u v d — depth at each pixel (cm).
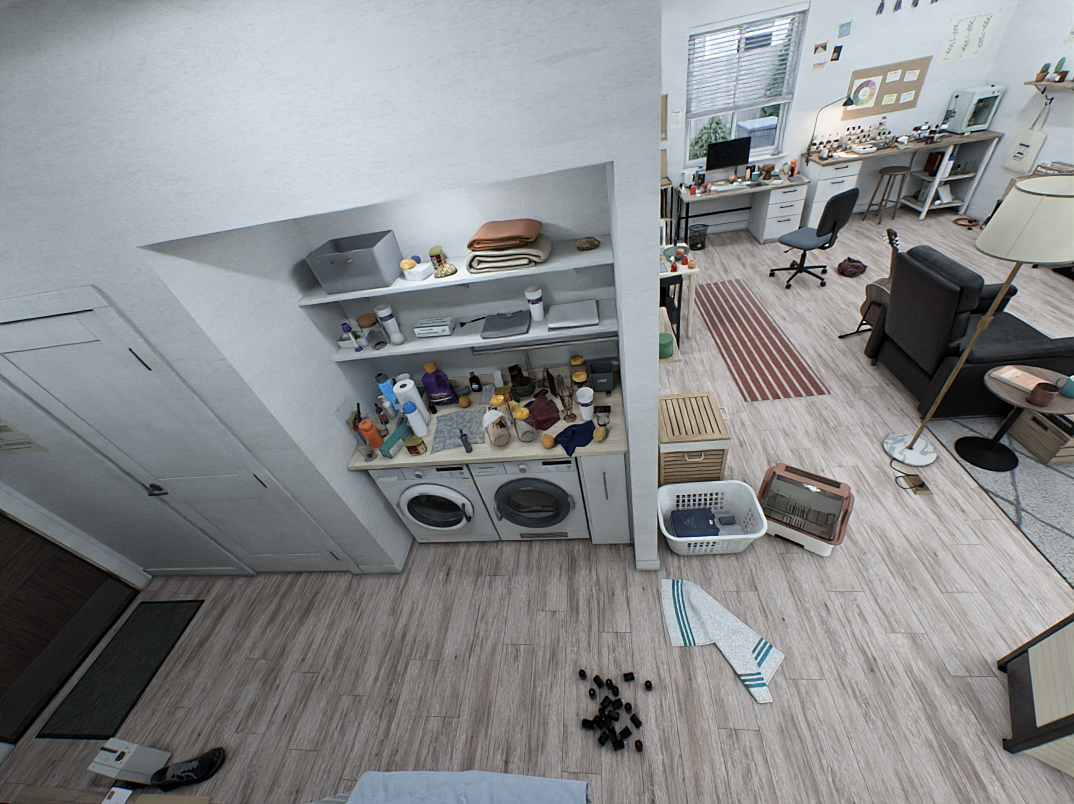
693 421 245.9
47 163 117.0
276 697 225.7
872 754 169.2
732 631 210.6
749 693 191.4
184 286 146.5
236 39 95.6
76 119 109.1
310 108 103.6
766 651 202.4
